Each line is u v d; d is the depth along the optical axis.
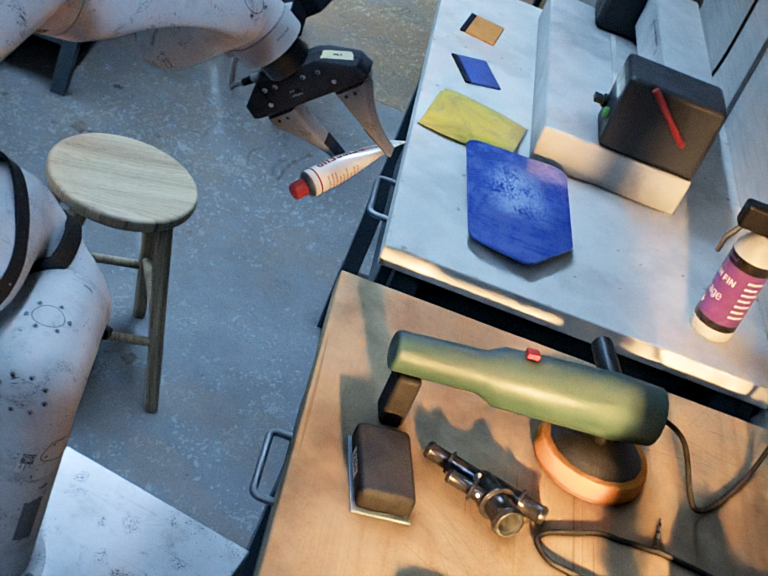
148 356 2.791
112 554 1.460
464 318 1.856
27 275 1.284
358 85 1.516
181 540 1.510
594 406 1.597
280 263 3.446
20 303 1.241
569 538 1.576
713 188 2.472
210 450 2.828
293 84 1.531
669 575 1.588
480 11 2.740
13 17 1.108
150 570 1.461
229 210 3.552
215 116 3.905
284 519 1.438
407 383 1.581
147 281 2.878
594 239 2.163
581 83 2.449
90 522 1.484
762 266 1.964
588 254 2.118
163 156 2.776
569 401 1.590
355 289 1.818
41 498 1.318
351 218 3.734
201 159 3.698
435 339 1.578
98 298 1.295
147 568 1.462
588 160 2.283
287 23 1.479
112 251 3.239
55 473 1.318
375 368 1.698
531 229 2.067
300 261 3.485
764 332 2.121
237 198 3.610
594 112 2.369
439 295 2.041
